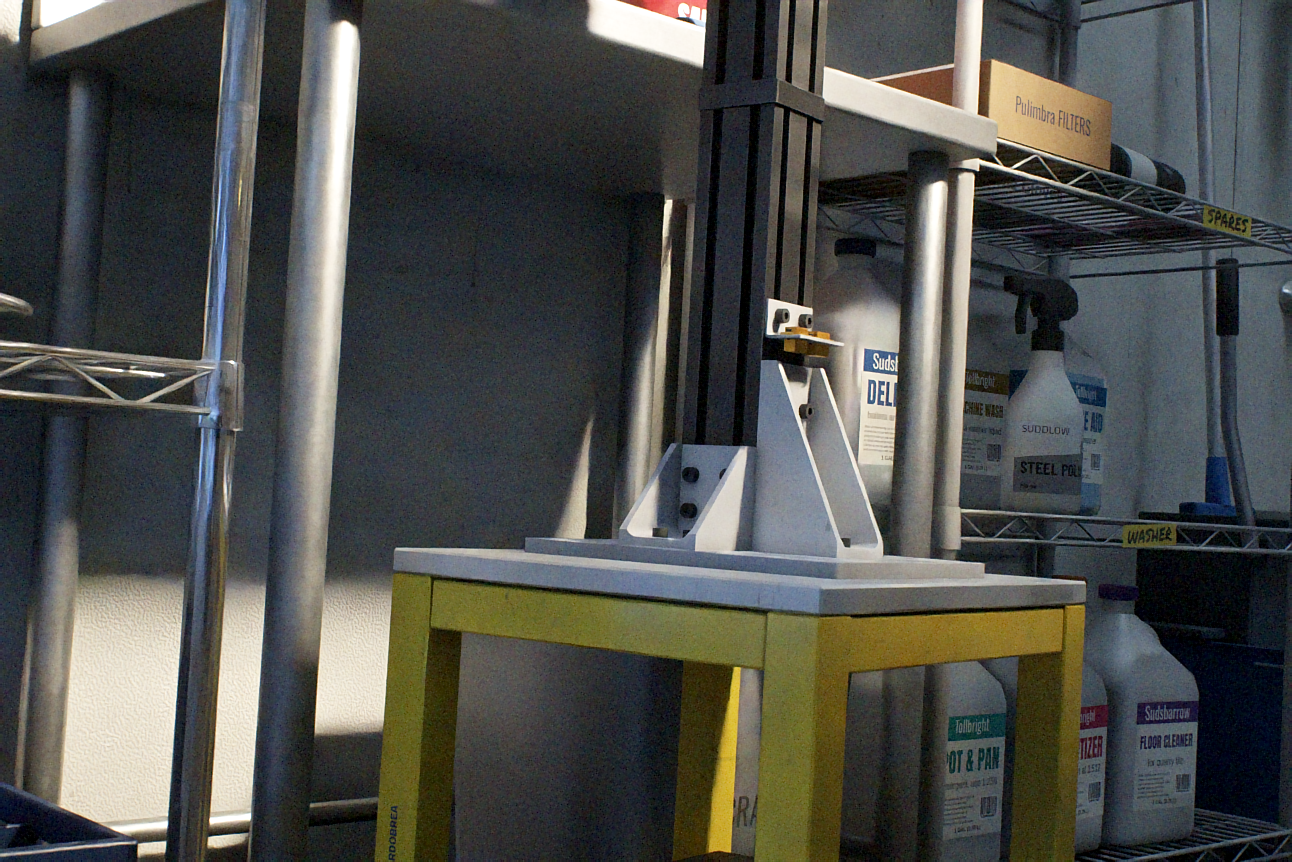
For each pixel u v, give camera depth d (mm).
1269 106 2866
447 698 1075
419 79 1387
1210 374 2518
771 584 910
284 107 1522
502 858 1470
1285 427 2904
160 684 1520
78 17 1362
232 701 1568
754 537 1099
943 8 2274
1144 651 1956
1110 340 2544
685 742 1334
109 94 1427
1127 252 2337
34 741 1386
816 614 893
